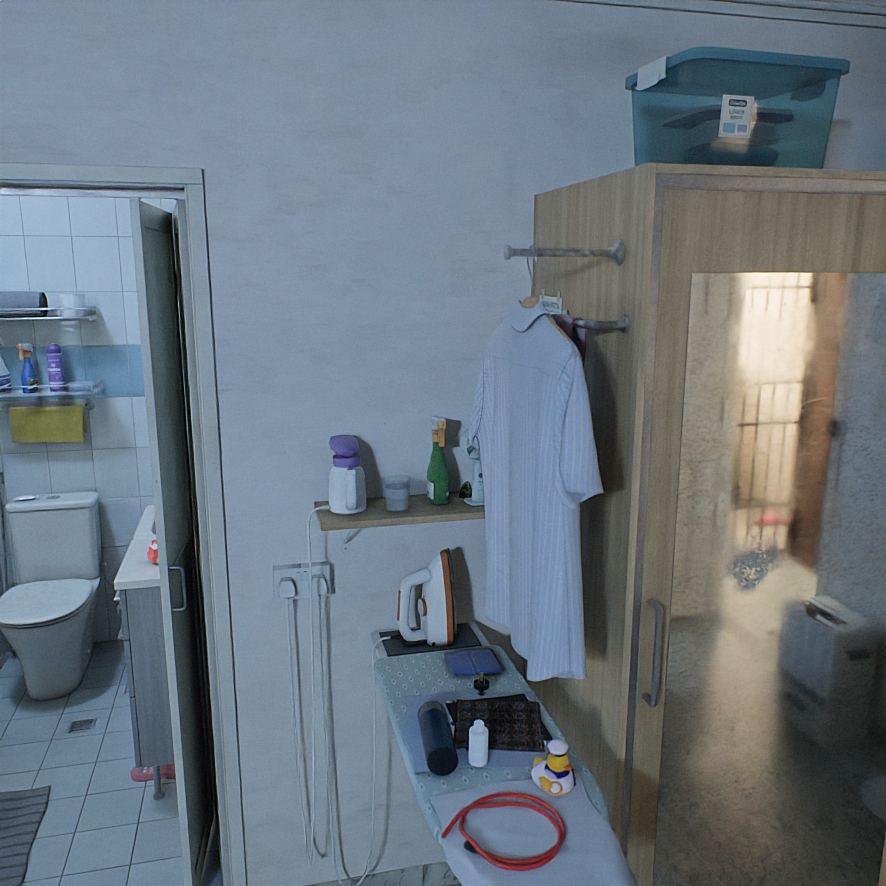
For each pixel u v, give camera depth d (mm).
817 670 1799
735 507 1656
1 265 3536
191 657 2388
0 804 2745
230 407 1948
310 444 2015
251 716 2128
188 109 1791
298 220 1897
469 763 1533
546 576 1477
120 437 3808
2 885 2372
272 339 1940
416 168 1939
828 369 1642
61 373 3587
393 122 1904
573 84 1990
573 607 1447
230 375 1933
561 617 1480
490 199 1999
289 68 1825
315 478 2037
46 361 3660
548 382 1416
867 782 1908
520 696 1774
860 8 2115
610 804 1755
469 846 1294
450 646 2043
